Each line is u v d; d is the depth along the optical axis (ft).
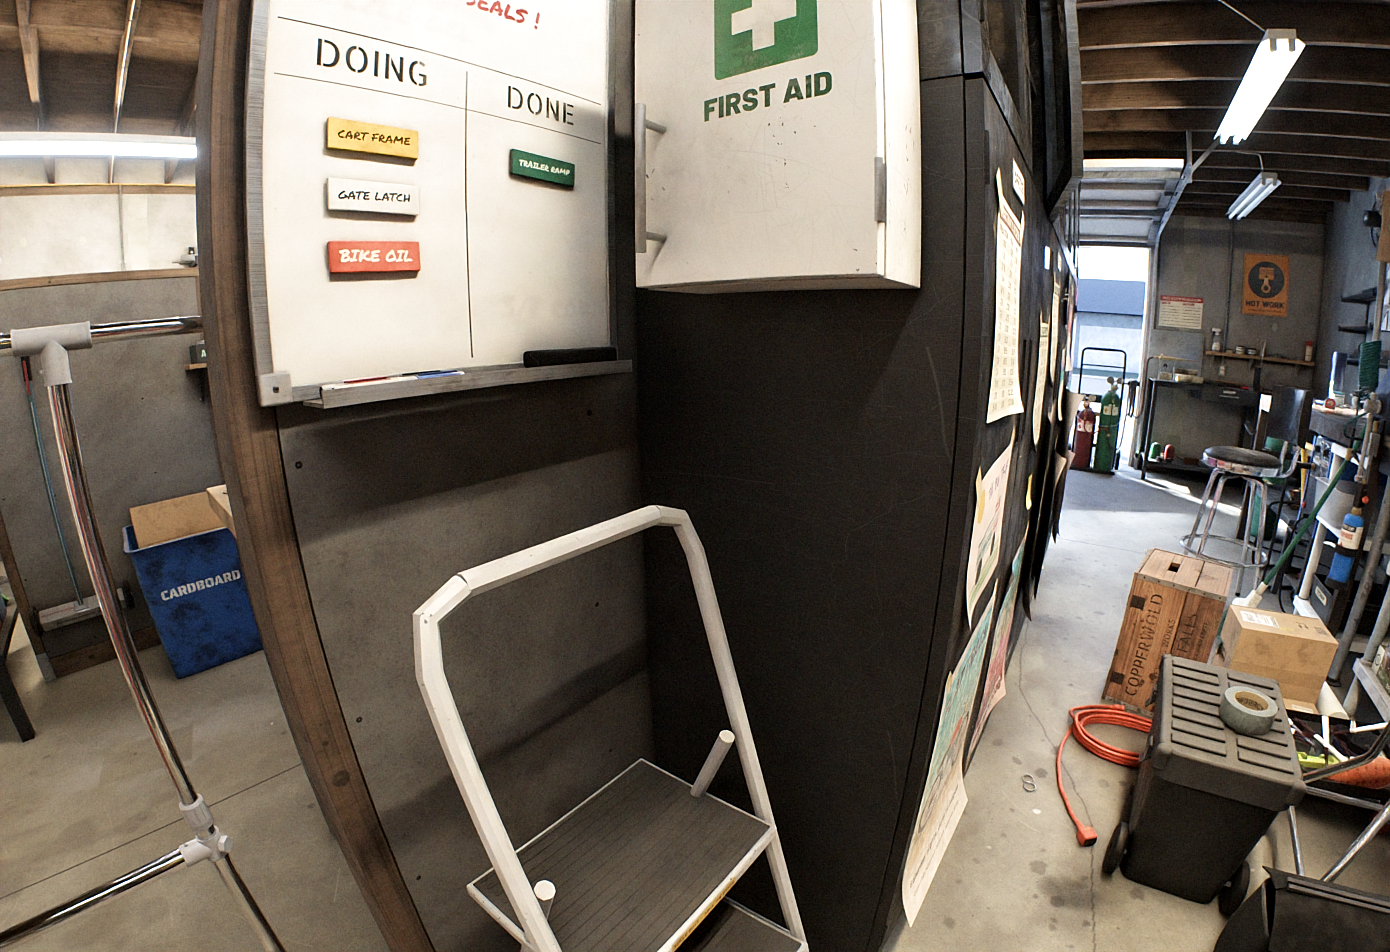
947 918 3.283
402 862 2.120
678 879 2.162
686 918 1.975
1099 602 7.746
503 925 1.928
